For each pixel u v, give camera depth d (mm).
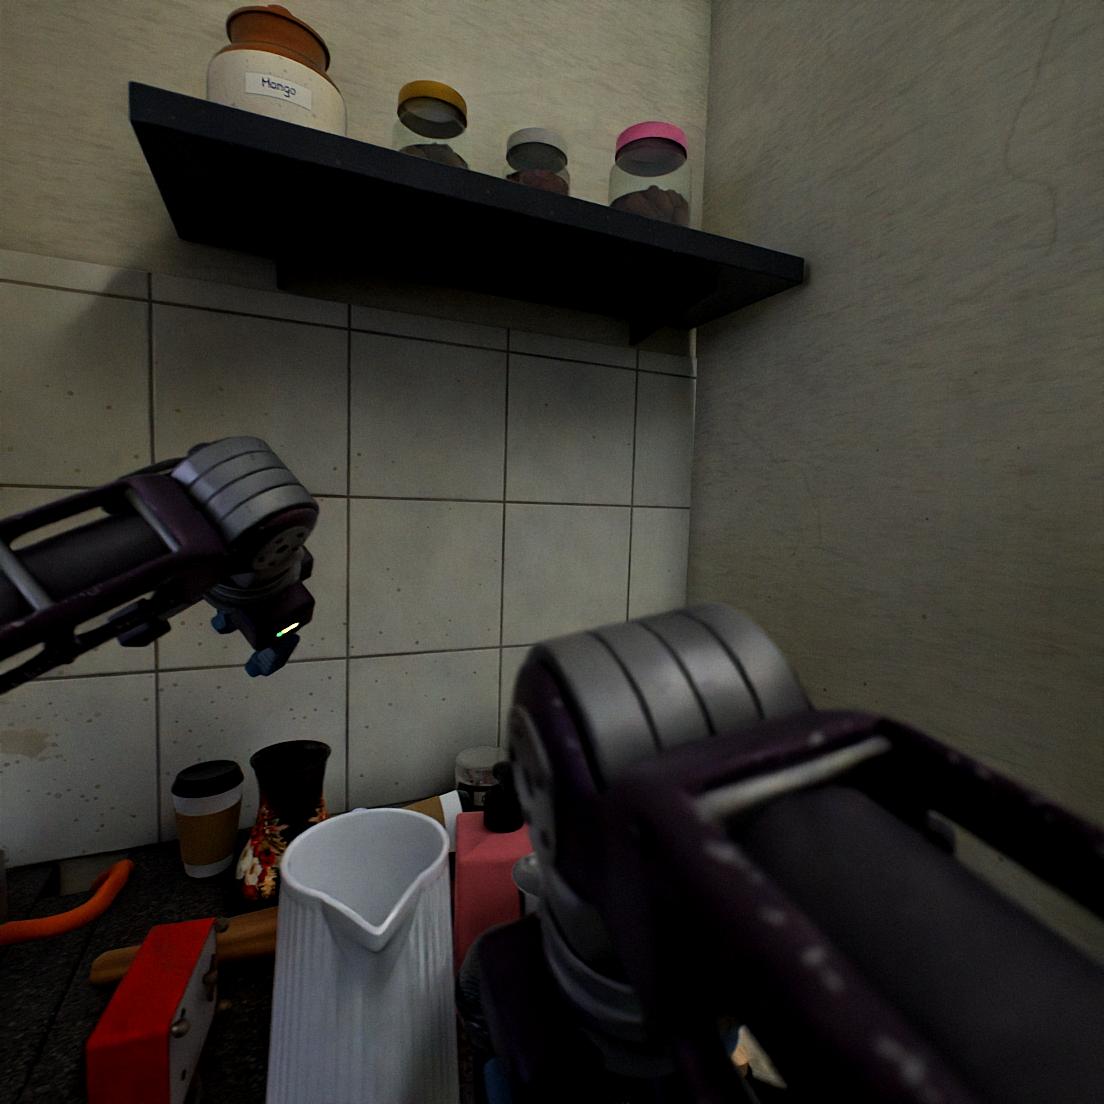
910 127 619
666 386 922
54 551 293
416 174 537
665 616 165
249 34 558
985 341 553
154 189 648
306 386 718
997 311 543
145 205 646
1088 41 481
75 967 513
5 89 593
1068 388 494
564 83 825
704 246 665
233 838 650
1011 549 533
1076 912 490
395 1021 331
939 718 592
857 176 677
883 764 115
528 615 859
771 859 99
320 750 616
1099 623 475
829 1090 64
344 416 738
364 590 764
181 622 685
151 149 487
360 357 740
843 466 694
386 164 526
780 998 72
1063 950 78
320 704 753
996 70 544
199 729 701
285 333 705
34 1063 428
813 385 734
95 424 638
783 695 143
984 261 554
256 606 435
